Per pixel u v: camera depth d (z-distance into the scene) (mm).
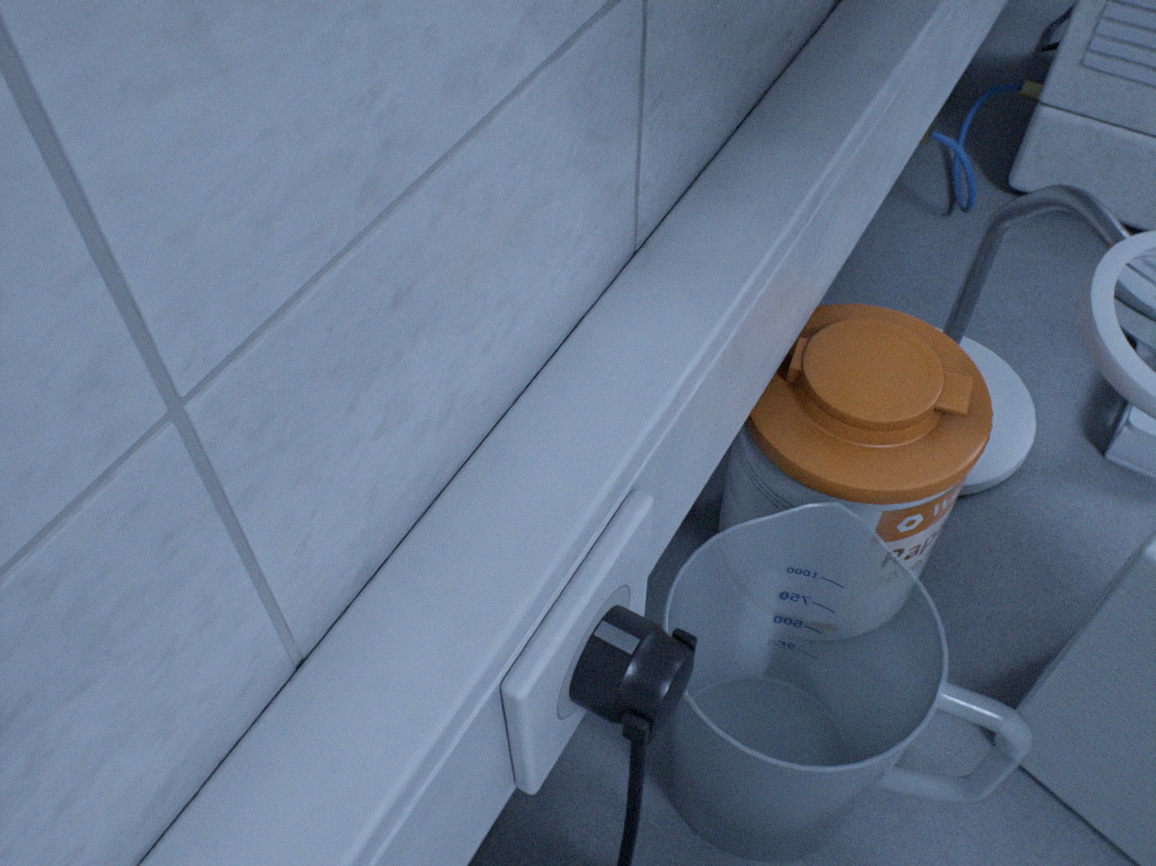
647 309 382
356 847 264
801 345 518
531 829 541
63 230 168
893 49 487
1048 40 987
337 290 241
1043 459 688
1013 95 944
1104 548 645
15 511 182
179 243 191
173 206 186
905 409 488
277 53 194
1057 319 768
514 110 279
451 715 287
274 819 268
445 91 247
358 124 223
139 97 170
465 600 307
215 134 188
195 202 191
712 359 384
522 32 267
